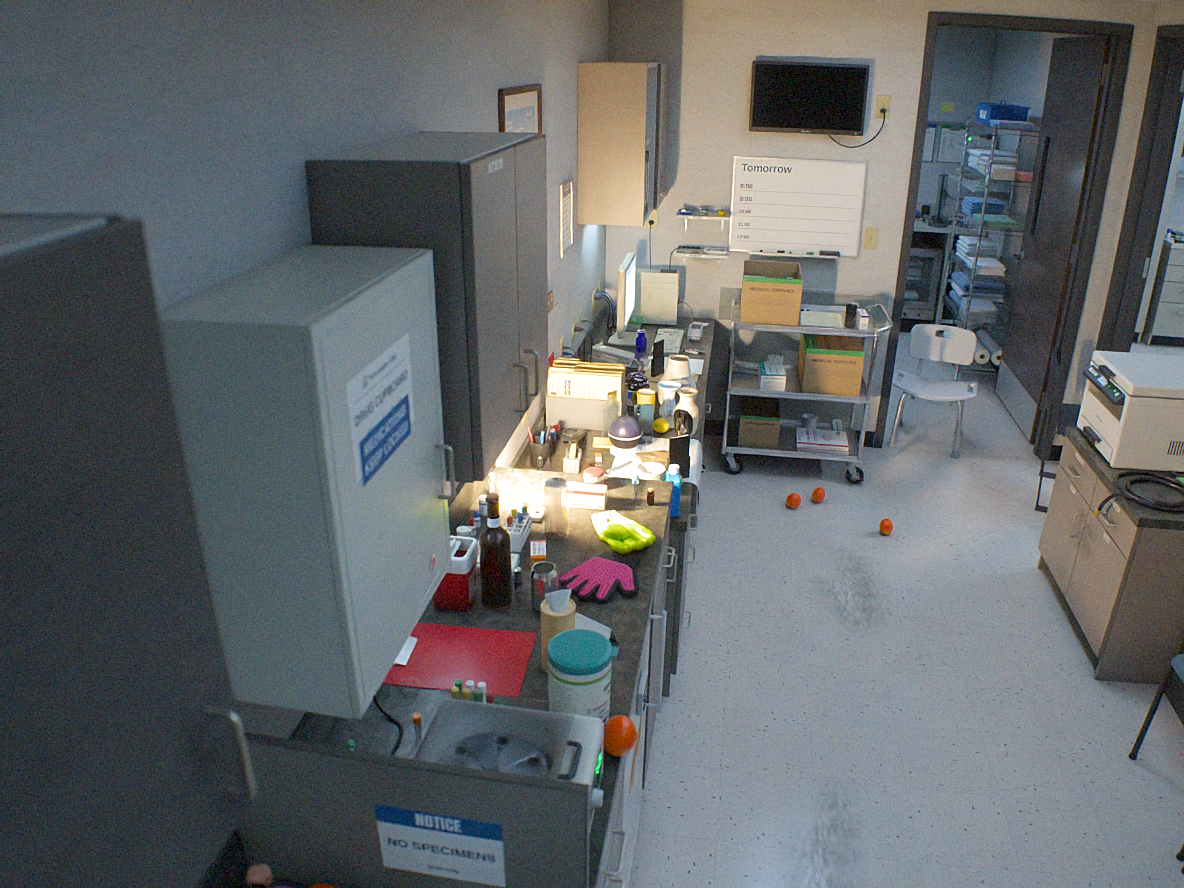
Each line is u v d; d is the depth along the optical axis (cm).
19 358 54.1
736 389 467.1
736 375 492.4
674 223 494.3
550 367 358.2
